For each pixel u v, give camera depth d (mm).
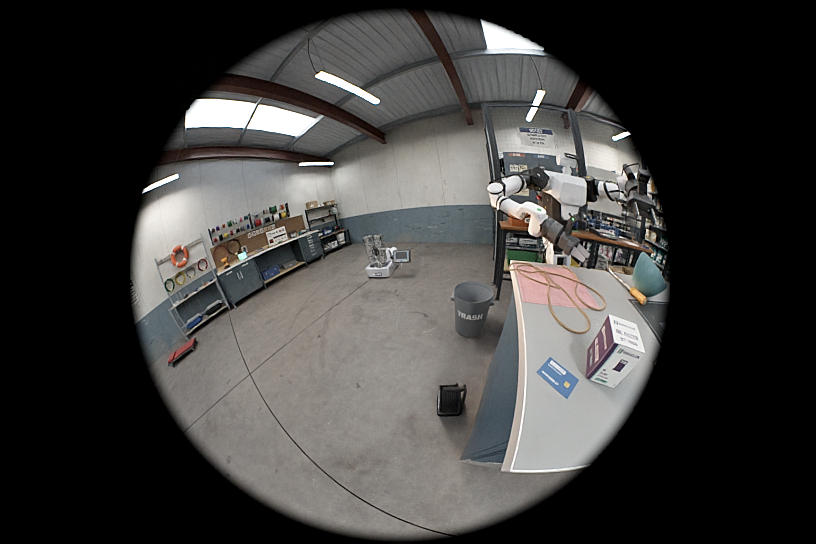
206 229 1980
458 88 1434
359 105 2261
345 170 4674
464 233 3929
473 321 1286
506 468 84
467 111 2061
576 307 291
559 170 1046
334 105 1977
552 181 522
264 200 3251
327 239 5441
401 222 4648
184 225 1414
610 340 104
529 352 243
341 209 5504
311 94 1548
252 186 2826
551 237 441
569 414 101
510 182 626
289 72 809
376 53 893
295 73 885
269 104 1342
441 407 729
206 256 2067
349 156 4356
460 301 1272
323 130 2969
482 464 335
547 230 449
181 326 1384
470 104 2089
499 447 180
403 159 3729
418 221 4390
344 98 1890
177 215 1180
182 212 1288
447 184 3564
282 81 935
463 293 1519
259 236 3326
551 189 548
